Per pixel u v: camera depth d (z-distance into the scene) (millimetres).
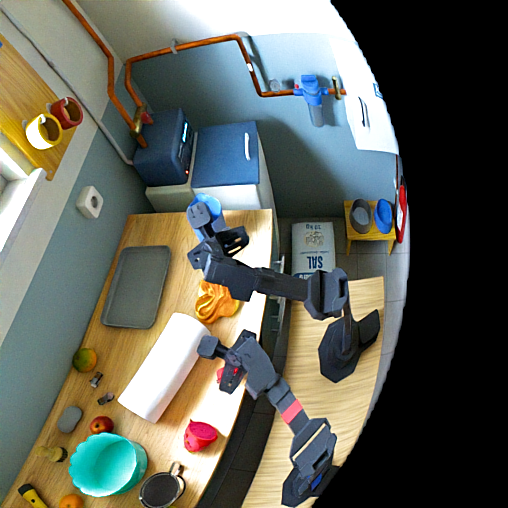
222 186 1094
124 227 1333
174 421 786
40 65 1056
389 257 811
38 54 1052
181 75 1293
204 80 1244
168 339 827
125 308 1125
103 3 1159
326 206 1303
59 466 923
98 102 1255
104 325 1147
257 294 812
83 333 1184
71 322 1141
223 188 1092
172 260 1099
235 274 549
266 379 470
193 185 1172
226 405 706
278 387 446
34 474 955
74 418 973
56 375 1100
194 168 1205
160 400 769
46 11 1086
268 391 459
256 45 922
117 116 1339
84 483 769
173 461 710
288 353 750
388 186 756
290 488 444
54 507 830
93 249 1213
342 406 468
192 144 1270
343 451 326
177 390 789
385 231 788
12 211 965
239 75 1105
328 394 548
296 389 661
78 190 1161
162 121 1264
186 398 804
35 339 1036
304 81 816
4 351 960
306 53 758
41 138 938
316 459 271
